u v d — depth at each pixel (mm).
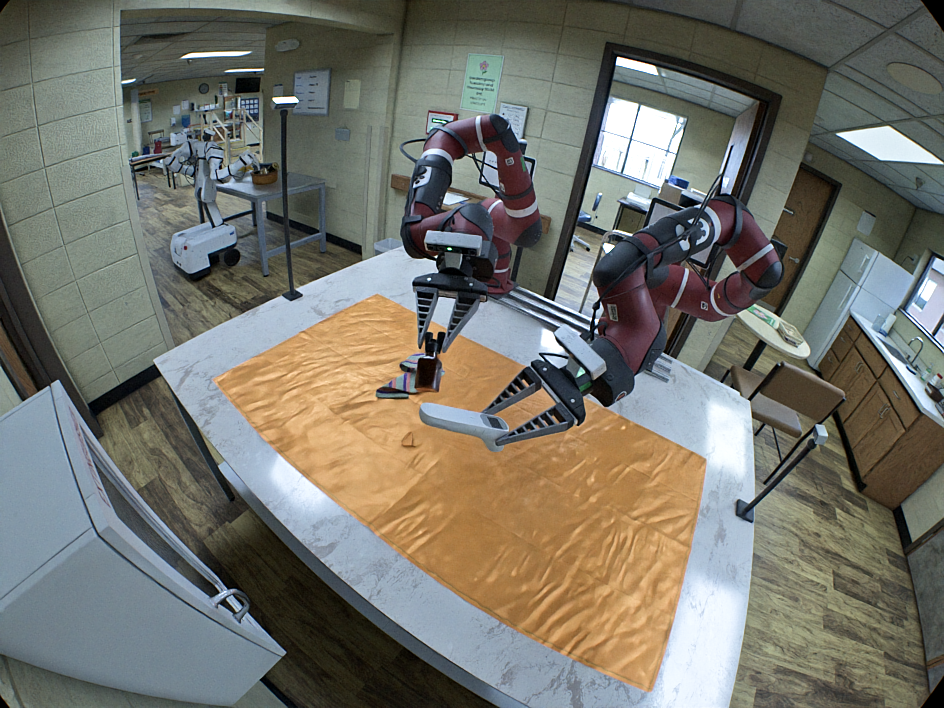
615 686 473
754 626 1171
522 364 1202
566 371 559
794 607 1215
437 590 612
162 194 5196
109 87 963
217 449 760
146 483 1366
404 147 2811
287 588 1200
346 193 3392
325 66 2771
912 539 1327
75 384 1388
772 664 995
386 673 1016
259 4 1327
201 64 4841
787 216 3401
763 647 1074
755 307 2378
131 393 1760
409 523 718
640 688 466
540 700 456
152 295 1702
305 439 840
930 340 1781
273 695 785
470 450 897
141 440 1541
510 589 628
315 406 929
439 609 582
